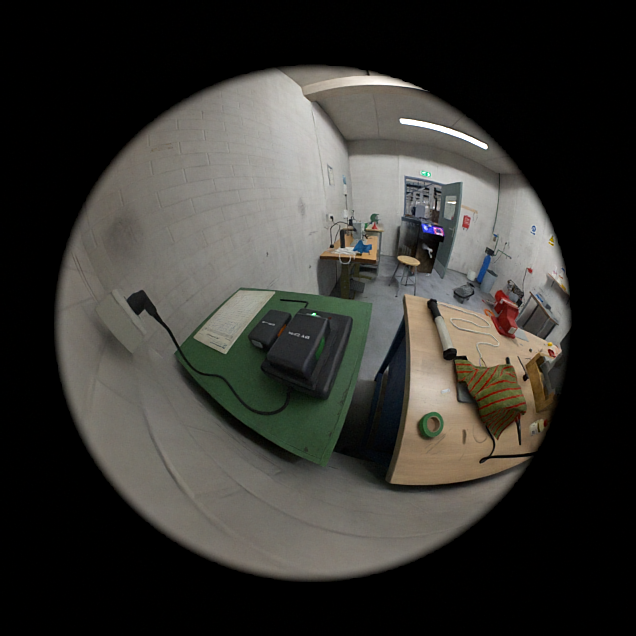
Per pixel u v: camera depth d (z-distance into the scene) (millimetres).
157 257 273
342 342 269
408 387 306
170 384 222
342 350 262
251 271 722
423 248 1888
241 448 189
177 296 387
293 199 847
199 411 229
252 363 319
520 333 235
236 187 439
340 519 60
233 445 181
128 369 95
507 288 1005
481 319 384
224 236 505
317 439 191
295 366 197
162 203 203
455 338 362
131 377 91
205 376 300
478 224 1367
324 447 180
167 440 68
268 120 280
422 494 108
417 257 2036
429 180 1424
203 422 190
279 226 818
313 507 81
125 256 161
